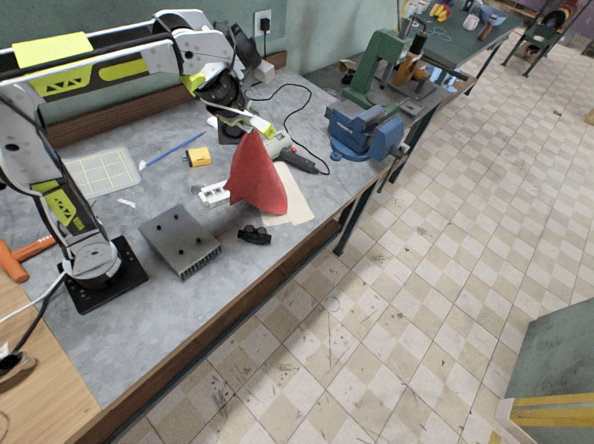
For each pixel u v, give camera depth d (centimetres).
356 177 101.4
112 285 64.9
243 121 55.2
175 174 88.5
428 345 162.3
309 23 136.2
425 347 161.3
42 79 32.9
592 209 260.6
